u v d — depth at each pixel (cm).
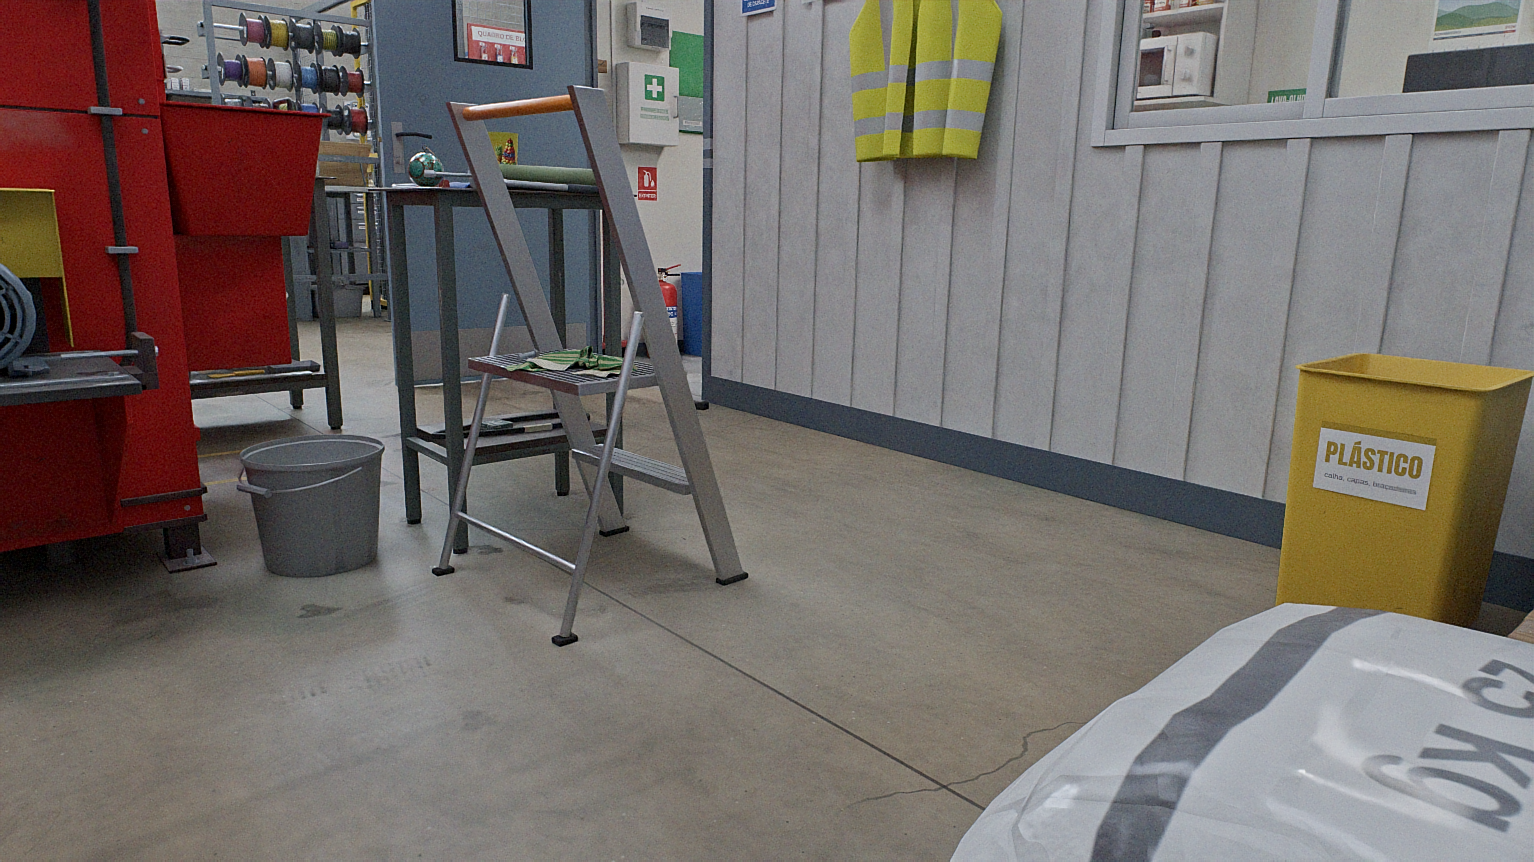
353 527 205.3
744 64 357.7
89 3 179.3
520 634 178.2
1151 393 255.2
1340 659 44.6
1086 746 39.8
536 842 119.7
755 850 119.1
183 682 157.7
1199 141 236.2
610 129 165.5
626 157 496.4
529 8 416.0
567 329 453.9
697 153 524.3
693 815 125.8
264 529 201.8
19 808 124.2
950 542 233.9
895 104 291.3
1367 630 47.6
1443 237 202.3
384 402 386.3
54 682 156.8
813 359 351.3
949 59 280.2
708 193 382.5
